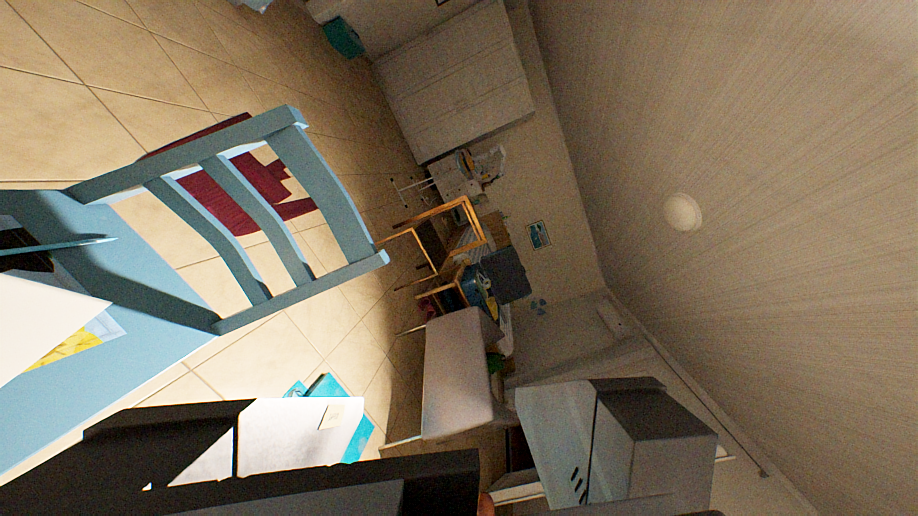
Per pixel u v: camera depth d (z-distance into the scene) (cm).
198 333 51.2
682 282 224.9
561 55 295.3
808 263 117.7
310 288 53.9
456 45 317.4
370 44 297.2
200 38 121.3
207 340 52.0
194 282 85.5
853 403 124.0
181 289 51.3
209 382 80.3
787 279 130.2
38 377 35.7
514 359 418.4
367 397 134.5
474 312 161.0
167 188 45.6
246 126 44.2
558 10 262.0
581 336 406.1
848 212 97.5
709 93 132.9
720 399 239.3
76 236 42.4
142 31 100.2
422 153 364.0
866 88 82.5
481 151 416.1
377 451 128.6
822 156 98.5
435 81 331.0
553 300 516.2
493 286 274.2
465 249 235.0
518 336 468.9
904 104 77.0
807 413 151.2
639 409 6.4
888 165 84.0
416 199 314.4
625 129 221.5
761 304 151.6
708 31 122.2
